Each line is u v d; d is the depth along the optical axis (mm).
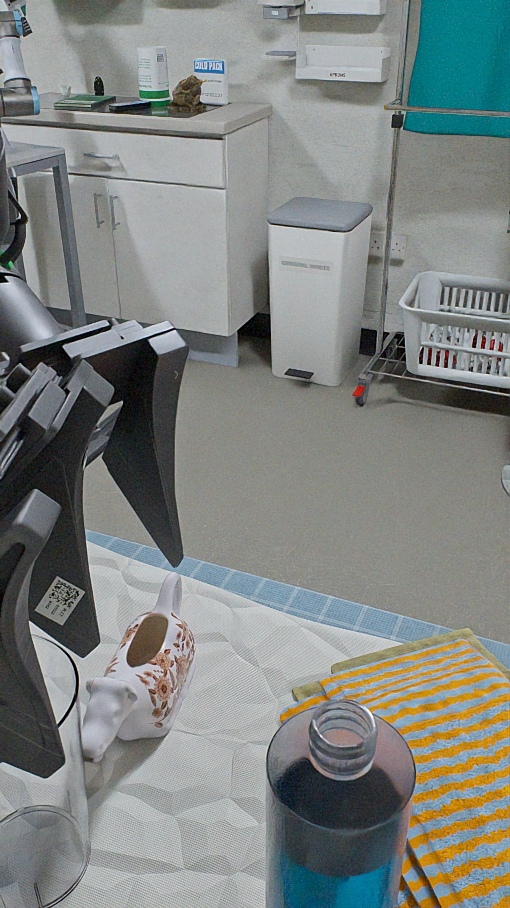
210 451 2611
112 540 741
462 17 2314
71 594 335
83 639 346
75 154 2903
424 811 470
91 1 3017
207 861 476
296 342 2965
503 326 2551
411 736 514
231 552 2165
